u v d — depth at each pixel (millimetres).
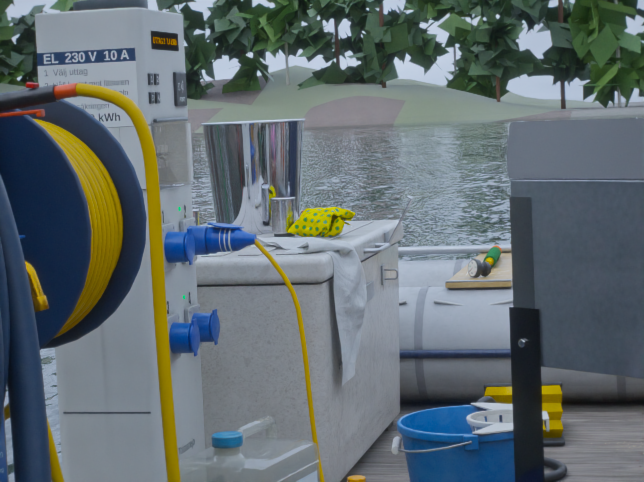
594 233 1932
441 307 4443
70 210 2428
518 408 2049
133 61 2967
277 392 3380
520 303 2034
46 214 2438
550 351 2003
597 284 1935
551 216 1982
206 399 3418
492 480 2944
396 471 3743
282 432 3389
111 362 3034
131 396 3032
